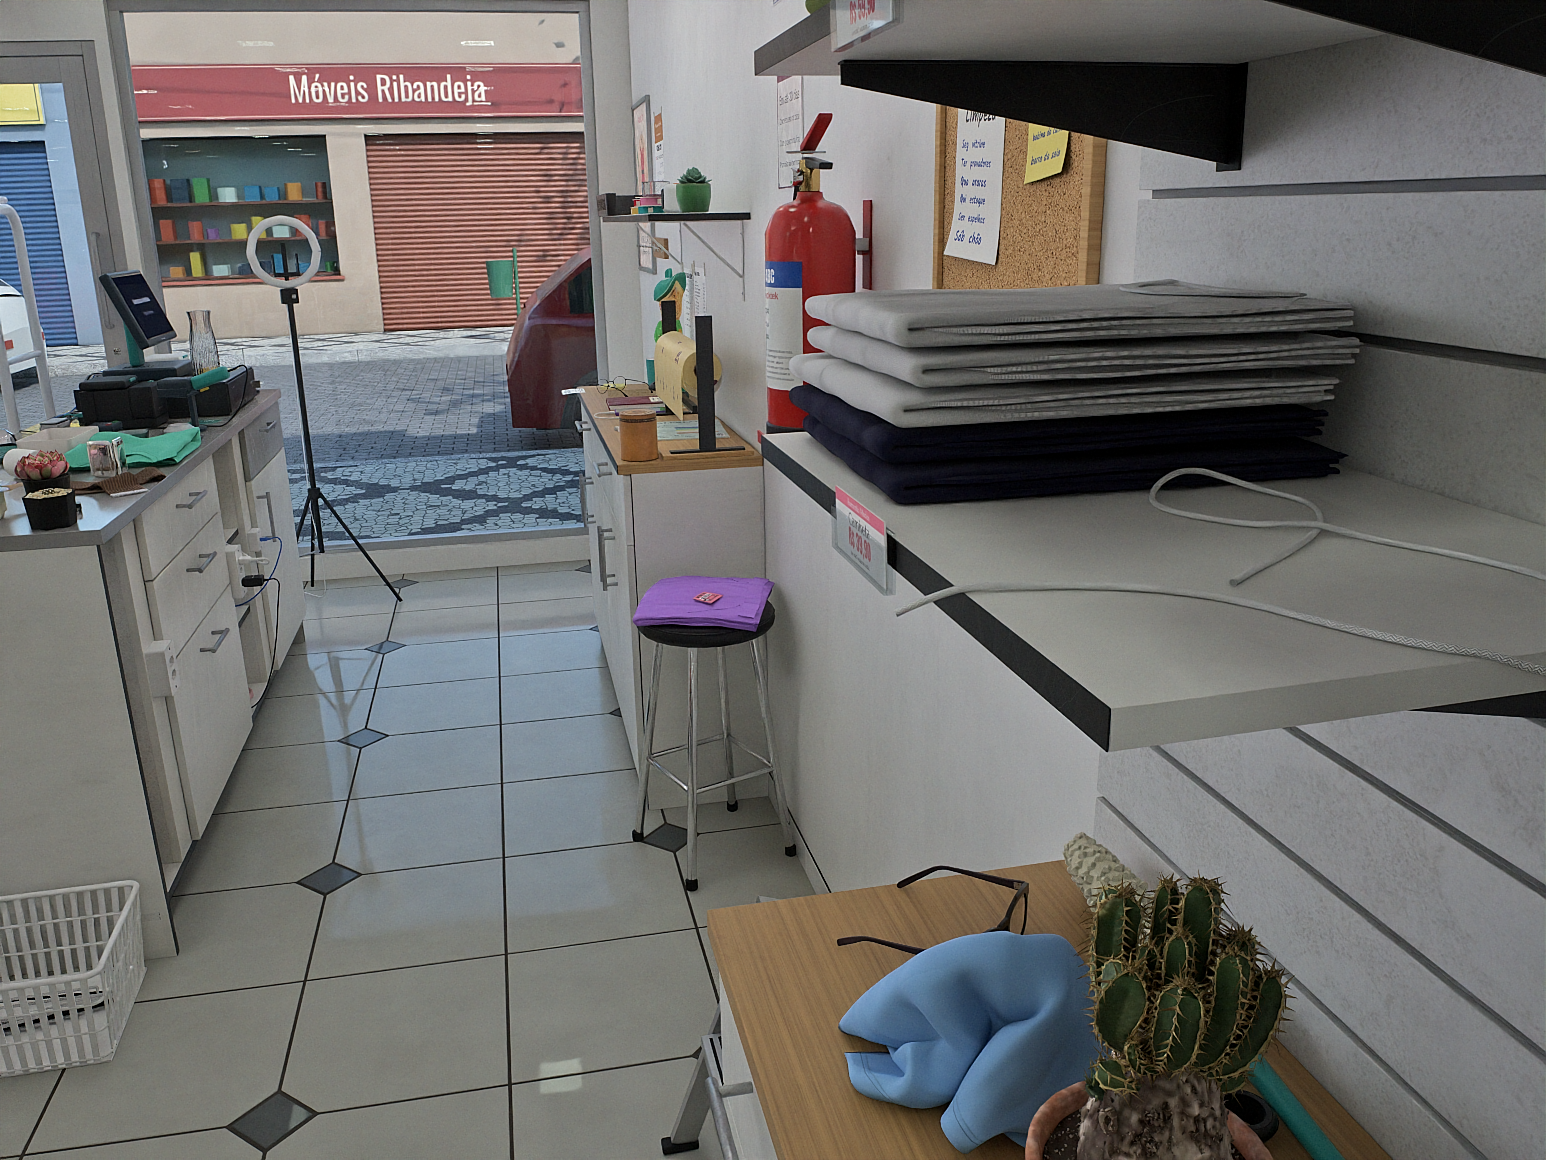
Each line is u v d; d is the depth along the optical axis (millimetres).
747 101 2677
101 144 4378
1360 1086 852
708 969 2369
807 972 1047
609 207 3464
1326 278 823
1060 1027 826
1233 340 778
